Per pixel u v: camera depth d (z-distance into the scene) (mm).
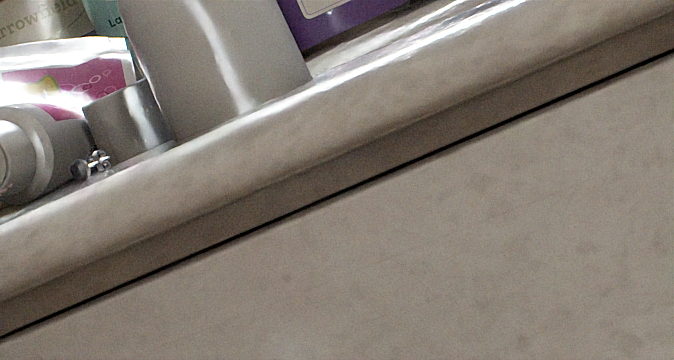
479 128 552
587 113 545
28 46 746
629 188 546
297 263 568
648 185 545
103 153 633
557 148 548
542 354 560
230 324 576
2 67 734
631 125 543
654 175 544
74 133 657
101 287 581
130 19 599
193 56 590
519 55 530
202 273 574
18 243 569
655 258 549
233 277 573
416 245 561
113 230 561
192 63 591
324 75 598
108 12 838
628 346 555
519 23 530
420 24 849
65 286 583
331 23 909
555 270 555
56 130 649
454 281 561
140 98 643
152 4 591
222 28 590
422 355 566
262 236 569
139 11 595
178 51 591
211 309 576
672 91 539
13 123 644
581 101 545
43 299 585
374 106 540
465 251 558
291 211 567
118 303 581
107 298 582
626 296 552
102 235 562
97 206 563
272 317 573
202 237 573
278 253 569
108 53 737
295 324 572
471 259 559
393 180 559
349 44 841
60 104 722
